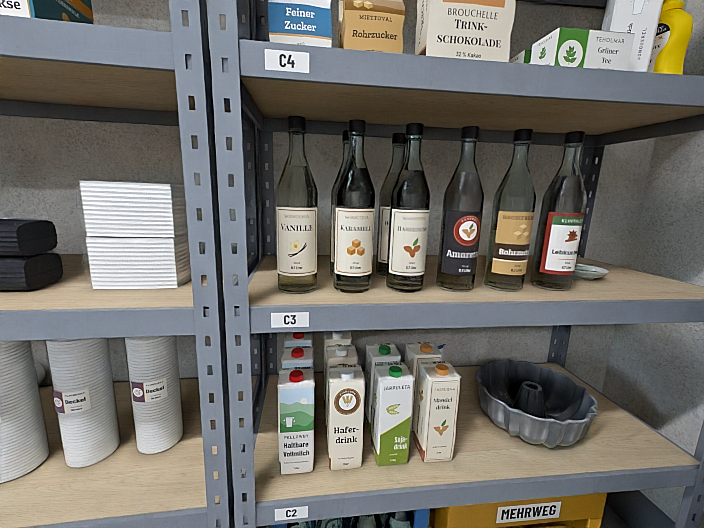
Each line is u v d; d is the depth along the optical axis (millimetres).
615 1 603
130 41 423
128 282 585
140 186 554
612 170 1033
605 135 951
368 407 769
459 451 732
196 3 421
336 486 637
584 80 508
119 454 701
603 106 674
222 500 579
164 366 680
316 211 579
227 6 426
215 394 536
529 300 590
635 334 1089
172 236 581
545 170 1005
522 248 621
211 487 570
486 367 916
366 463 692
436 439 686
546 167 1004
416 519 753
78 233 875
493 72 488
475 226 600
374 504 627
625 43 562
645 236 1057
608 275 800
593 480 685
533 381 926
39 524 558
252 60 444
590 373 1188
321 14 496
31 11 480
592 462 717
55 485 628
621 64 569
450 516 751
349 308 537
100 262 574
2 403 608
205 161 460
